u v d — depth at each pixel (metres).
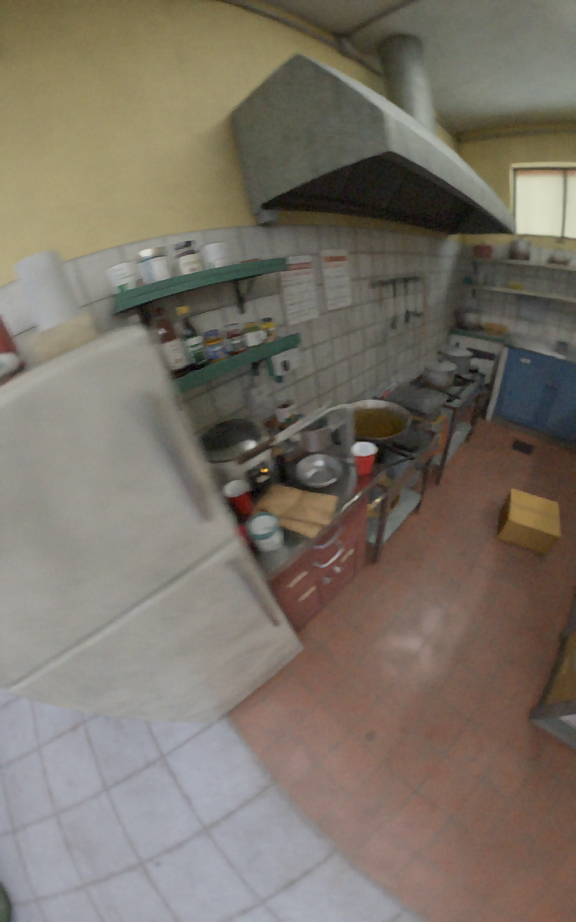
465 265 2.197
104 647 0.368
